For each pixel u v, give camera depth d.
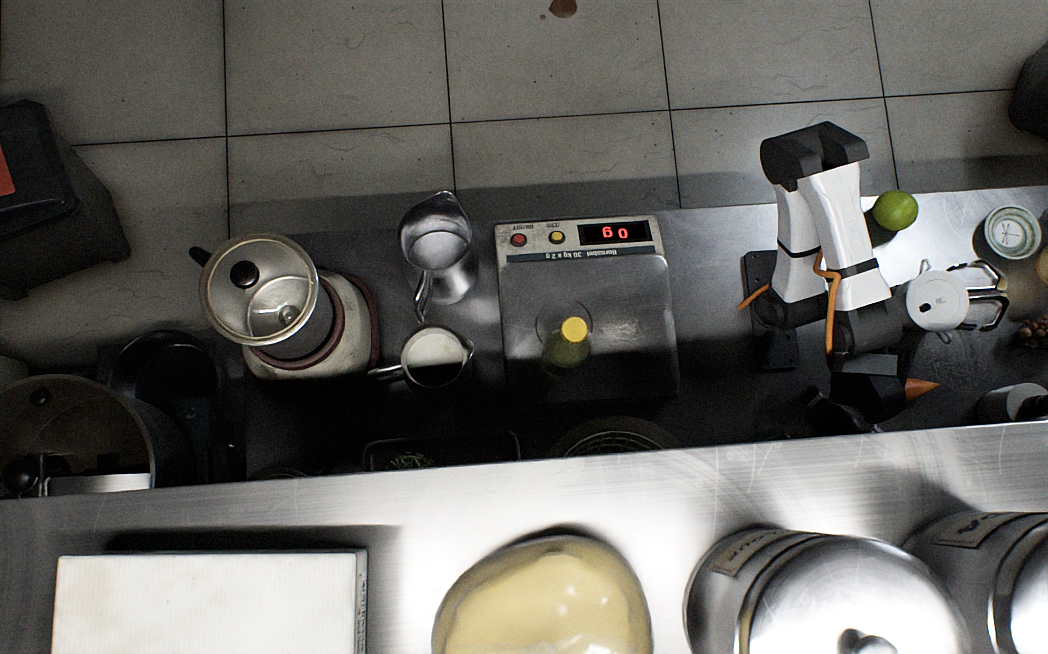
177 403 1.720
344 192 2.390
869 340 1.153
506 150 2.424
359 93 2.439
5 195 1.853
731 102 2.469
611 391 1.368
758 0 2.523
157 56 2.438
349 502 0.685
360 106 2.432
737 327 1.488
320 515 0.682
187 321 2.318
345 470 1.428
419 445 1.436
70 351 2.295
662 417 1.459
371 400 1.448
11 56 2.424
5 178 1.868
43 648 0.660
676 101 2.464
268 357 1.262
